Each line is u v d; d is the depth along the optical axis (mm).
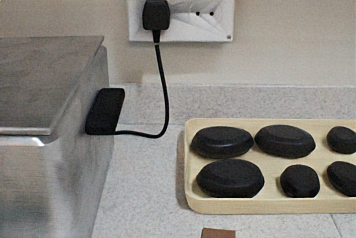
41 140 284
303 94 602
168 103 553
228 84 602
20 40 476
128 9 515
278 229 419
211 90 601
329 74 602
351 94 602
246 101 609
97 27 569
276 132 541
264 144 535
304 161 530
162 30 528
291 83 610
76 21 564
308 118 623
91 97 399
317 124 585
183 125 628
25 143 281
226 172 458
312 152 550
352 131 556
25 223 318
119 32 573
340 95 603
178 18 520
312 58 589
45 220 316
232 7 512
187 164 493
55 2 550
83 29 570
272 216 438
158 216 440
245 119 585
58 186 305
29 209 310
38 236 325
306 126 586
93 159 408
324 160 532
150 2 491
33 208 309
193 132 590
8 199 305
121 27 569
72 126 325
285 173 470
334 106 612
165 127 568
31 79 360
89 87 389
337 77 604
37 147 282
